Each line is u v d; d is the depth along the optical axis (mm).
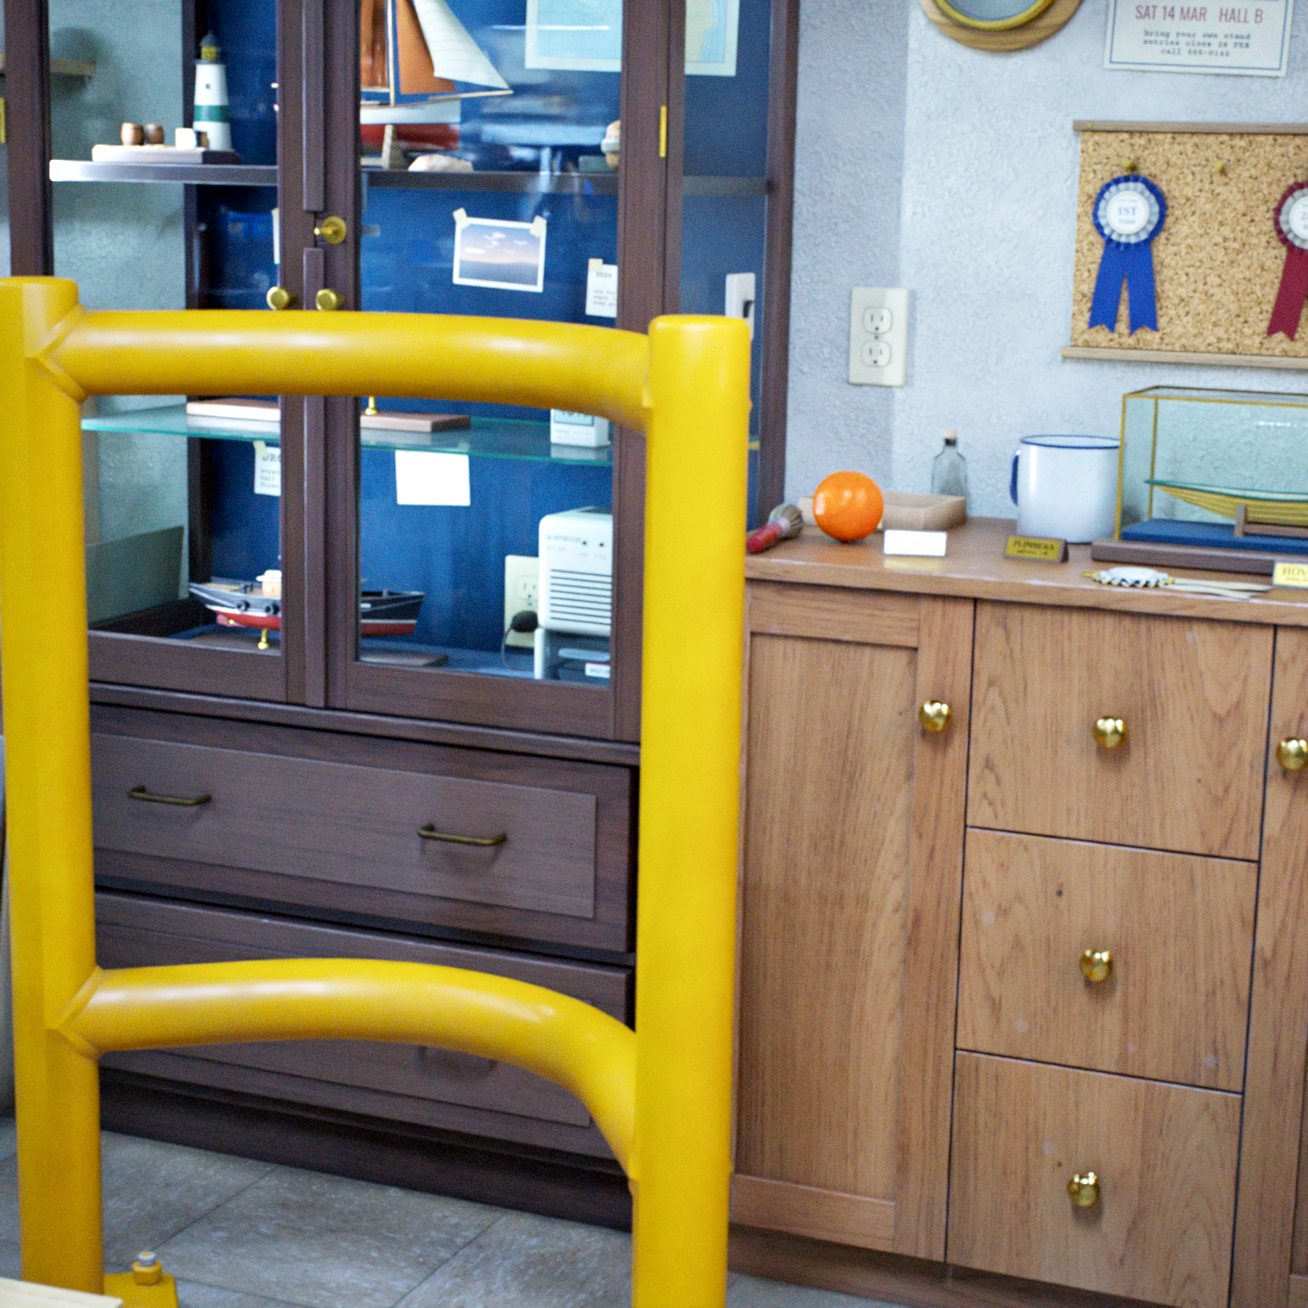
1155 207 2807
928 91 2900
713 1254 2112
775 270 2948
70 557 2369
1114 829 2499
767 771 2641
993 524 2873
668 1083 2073
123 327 2341
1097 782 2498
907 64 2905
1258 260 2778
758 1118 2711
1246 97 2766
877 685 2578
